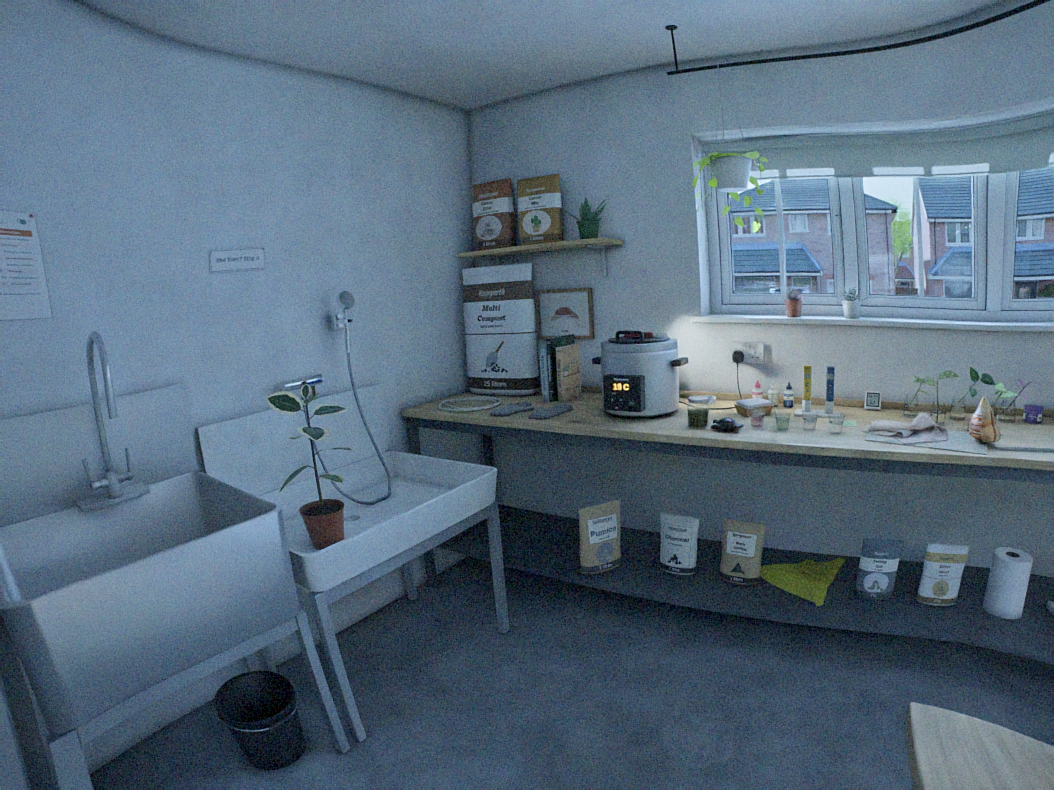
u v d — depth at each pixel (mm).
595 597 2510
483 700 1813
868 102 1769
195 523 1653
